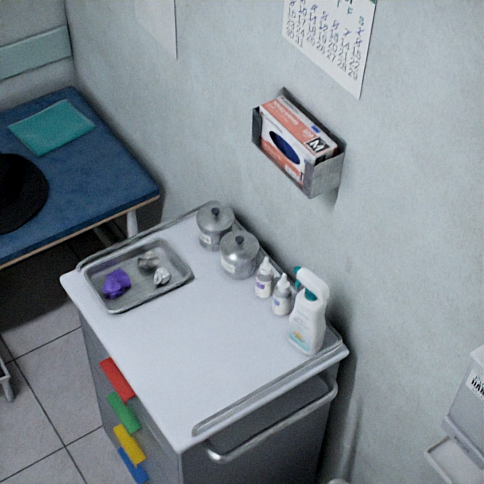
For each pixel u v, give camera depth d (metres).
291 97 1.704
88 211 2.473
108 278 1.995
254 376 1.857
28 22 2.643
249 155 1.995
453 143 1.337
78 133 2.688
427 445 1.857
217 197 2.278
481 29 1.179
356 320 1.889
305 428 2.156
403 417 1.897
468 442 1.498
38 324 3.037
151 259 2.044
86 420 2.783
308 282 1.740
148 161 2.637
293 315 1.845
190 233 2.137
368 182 1.600
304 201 1.857
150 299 1.993
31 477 2.645
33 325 3.034
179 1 1.960
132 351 1.894
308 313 1.794
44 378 2.887
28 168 2.567
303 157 1.632
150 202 2.798
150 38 2.201
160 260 2.070
